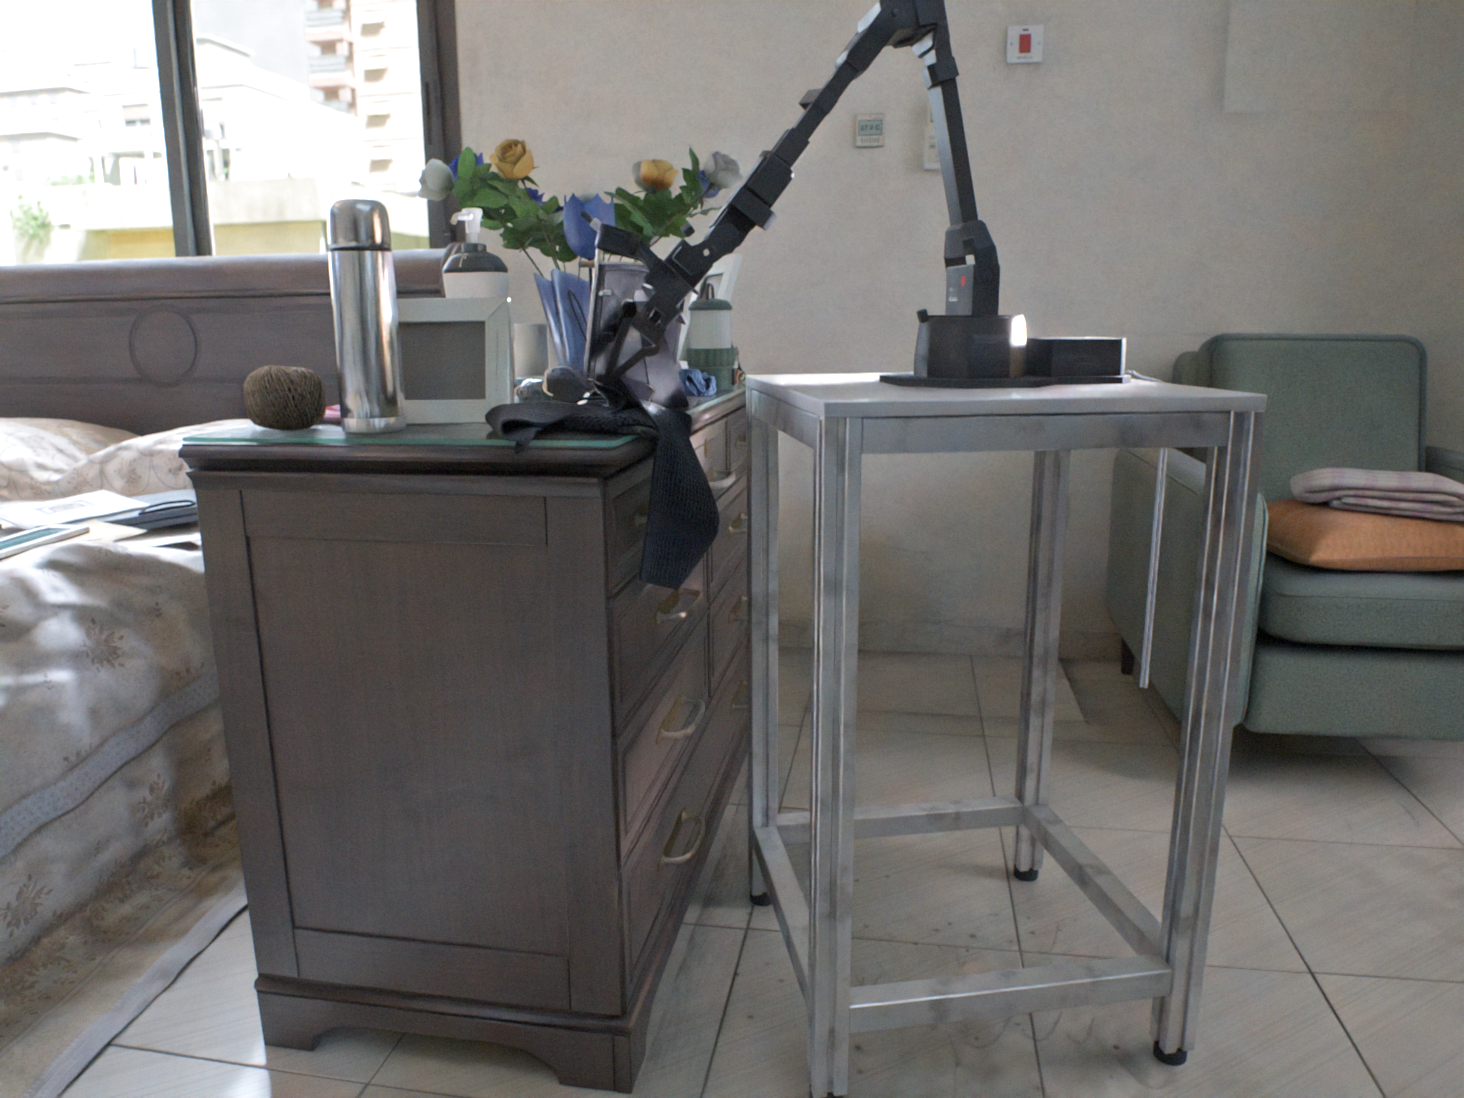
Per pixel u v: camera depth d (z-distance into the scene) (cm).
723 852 178.0
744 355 274.7
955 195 120.6
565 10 263.0
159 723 165.8
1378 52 234.6
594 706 111.7
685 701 146.0
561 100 268.1
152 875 165.7
